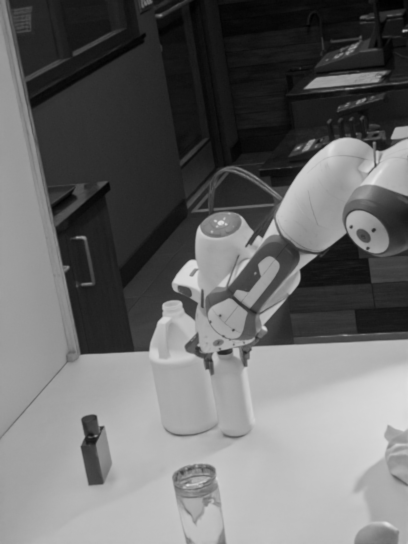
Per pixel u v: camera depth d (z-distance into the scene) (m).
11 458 2.391
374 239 1.654
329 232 1.816
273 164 4.525
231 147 7.905
